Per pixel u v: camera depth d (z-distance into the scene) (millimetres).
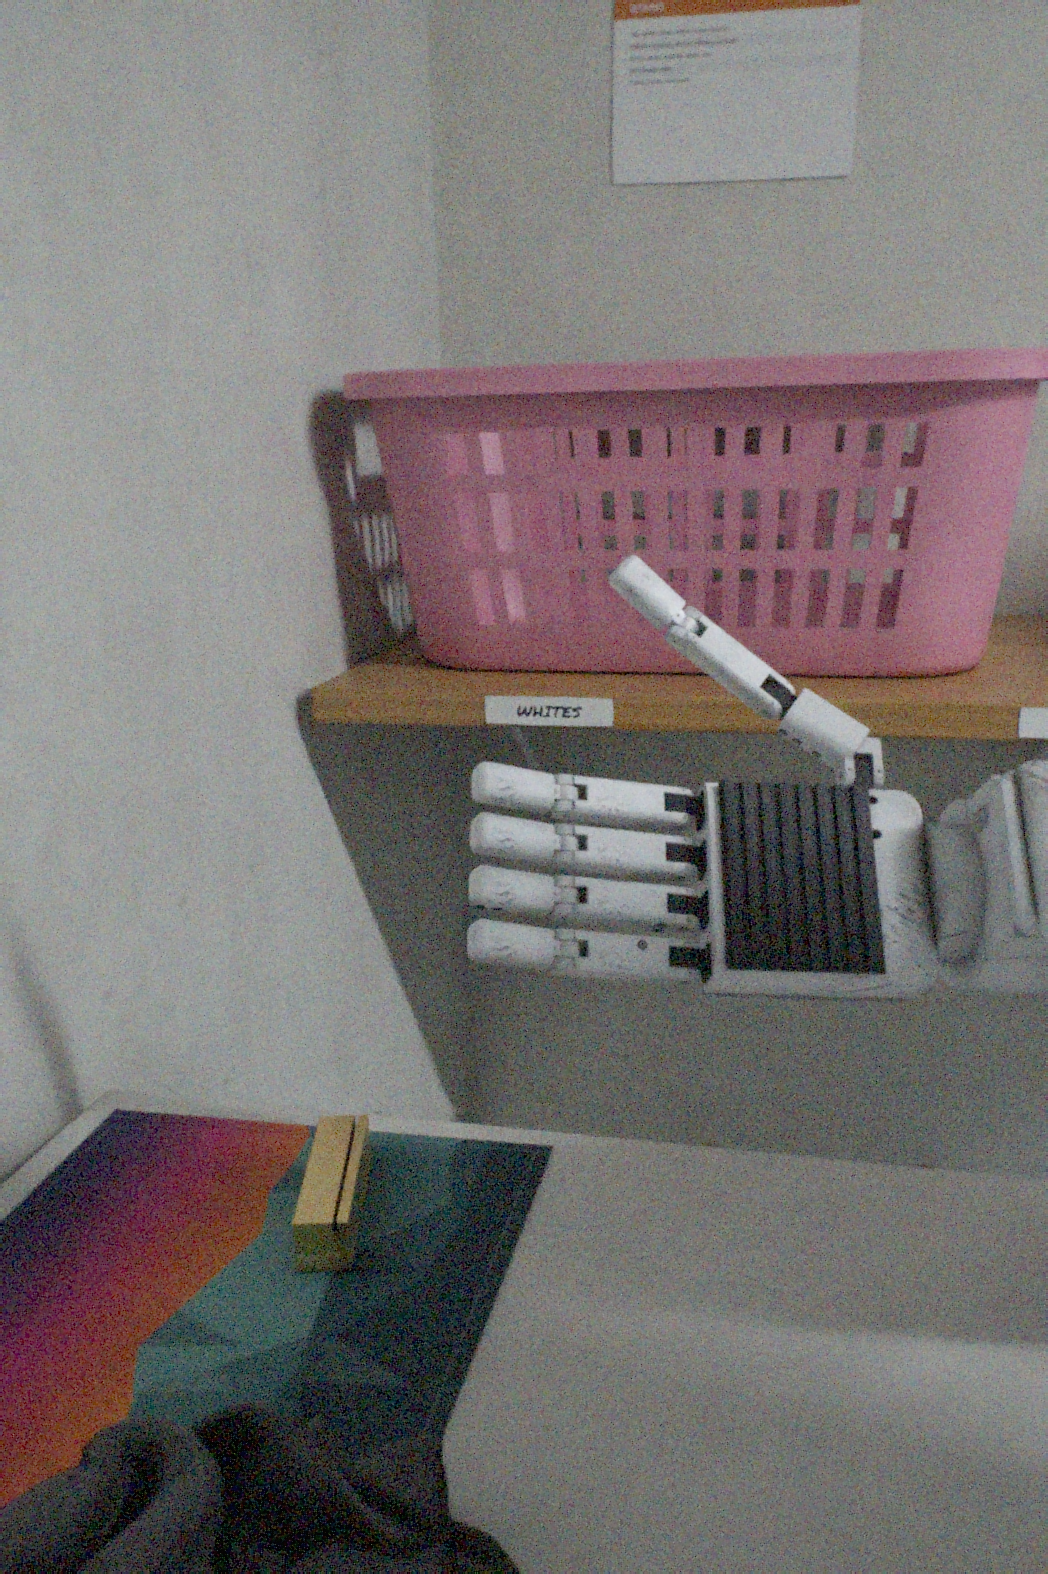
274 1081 1110
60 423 787
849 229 1333
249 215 1010
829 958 498
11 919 759
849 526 1039
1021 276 1308
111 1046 866
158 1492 428
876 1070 1546
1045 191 1285
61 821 803
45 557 778
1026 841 485
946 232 1314
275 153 1049
